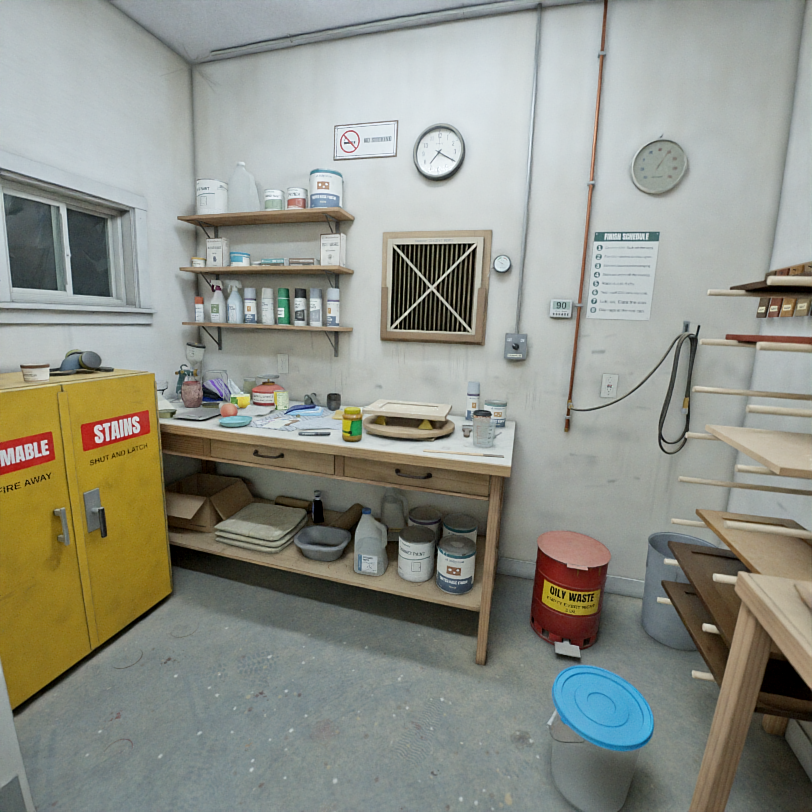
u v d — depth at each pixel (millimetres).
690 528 2015
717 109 1713
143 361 2236
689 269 1842
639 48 1753
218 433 1777
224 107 2330
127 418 1672
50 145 1685
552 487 2171
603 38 1759
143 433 1753
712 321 1850
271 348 2497
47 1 1600
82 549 1522
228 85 2302
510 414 2170
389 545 2168
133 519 1736
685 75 1724
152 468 1812
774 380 1665
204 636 1767
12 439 1275
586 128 1862
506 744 1344
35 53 1586
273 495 2668
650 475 2028
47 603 1411
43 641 1403
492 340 2134
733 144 1718
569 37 1819
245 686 1529
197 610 1926
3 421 1247
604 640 1827
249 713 1420
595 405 2048
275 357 2500
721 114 1712
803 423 1466
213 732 1344
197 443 1895
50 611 1422
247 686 1530
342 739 1344
